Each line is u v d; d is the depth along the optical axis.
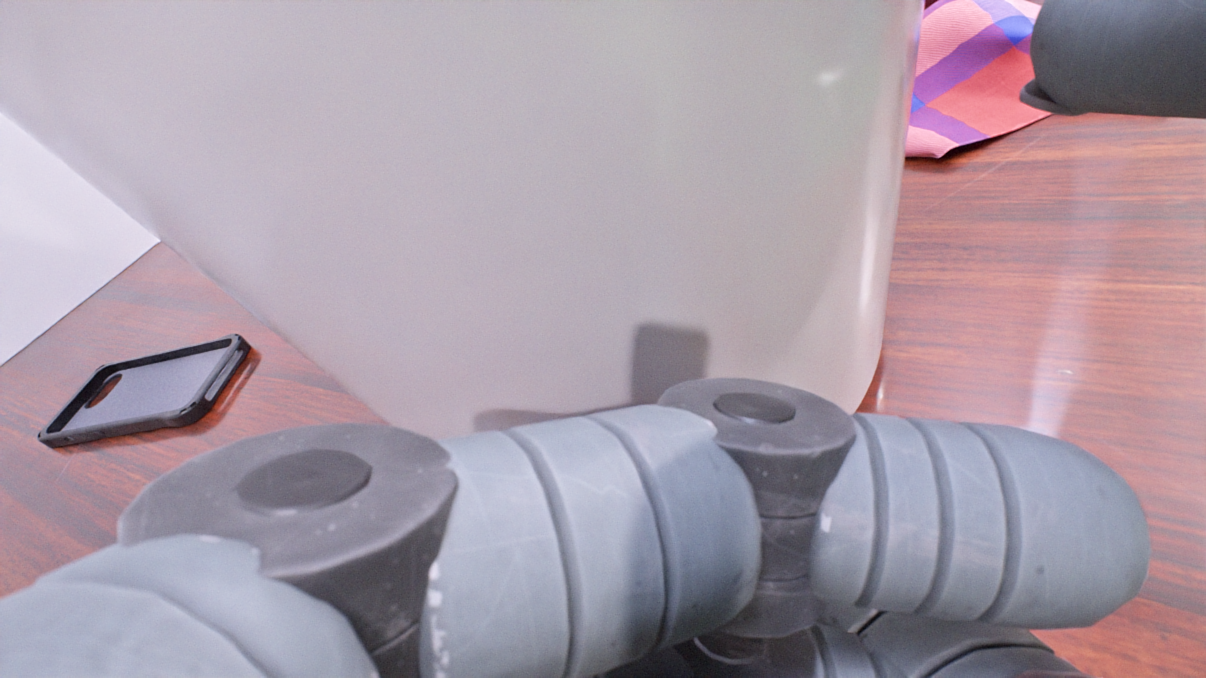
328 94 0.093
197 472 0.058
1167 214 0.254
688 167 0.115
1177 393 0.204
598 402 0.157
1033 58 0.123
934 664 0.086
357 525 0.051
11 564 0.360
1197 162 0.268
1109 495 0.070
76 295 0.625
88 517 0.366
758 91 0.112
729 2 0.099
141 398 0.440
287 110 0.095
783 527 0.072
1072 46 0.113
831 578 0.073
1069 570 0.068
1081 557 0.068
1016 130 0.322
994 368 0.232
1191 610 0.165
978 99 0.344
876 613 0.096
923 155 0.328
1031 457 0.073
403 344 0.142
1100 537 0.068
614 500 0.062
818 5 0.109
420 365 0.148
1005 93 0.340
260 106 0.095
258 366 0.422
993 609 0.073
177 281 0.583
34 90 0.103
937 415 0.227
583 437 0.068
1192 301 0.225
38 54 0.095
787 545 0.073
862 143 0.142
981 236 0.280
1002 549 0.069
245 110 0.096
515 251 0.118
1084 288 0.243
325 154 0.101
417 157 0.101
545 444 0.066
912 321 0.260
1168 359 0.213
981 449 0.074
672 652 0.087
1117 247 0.251
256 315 0.163
